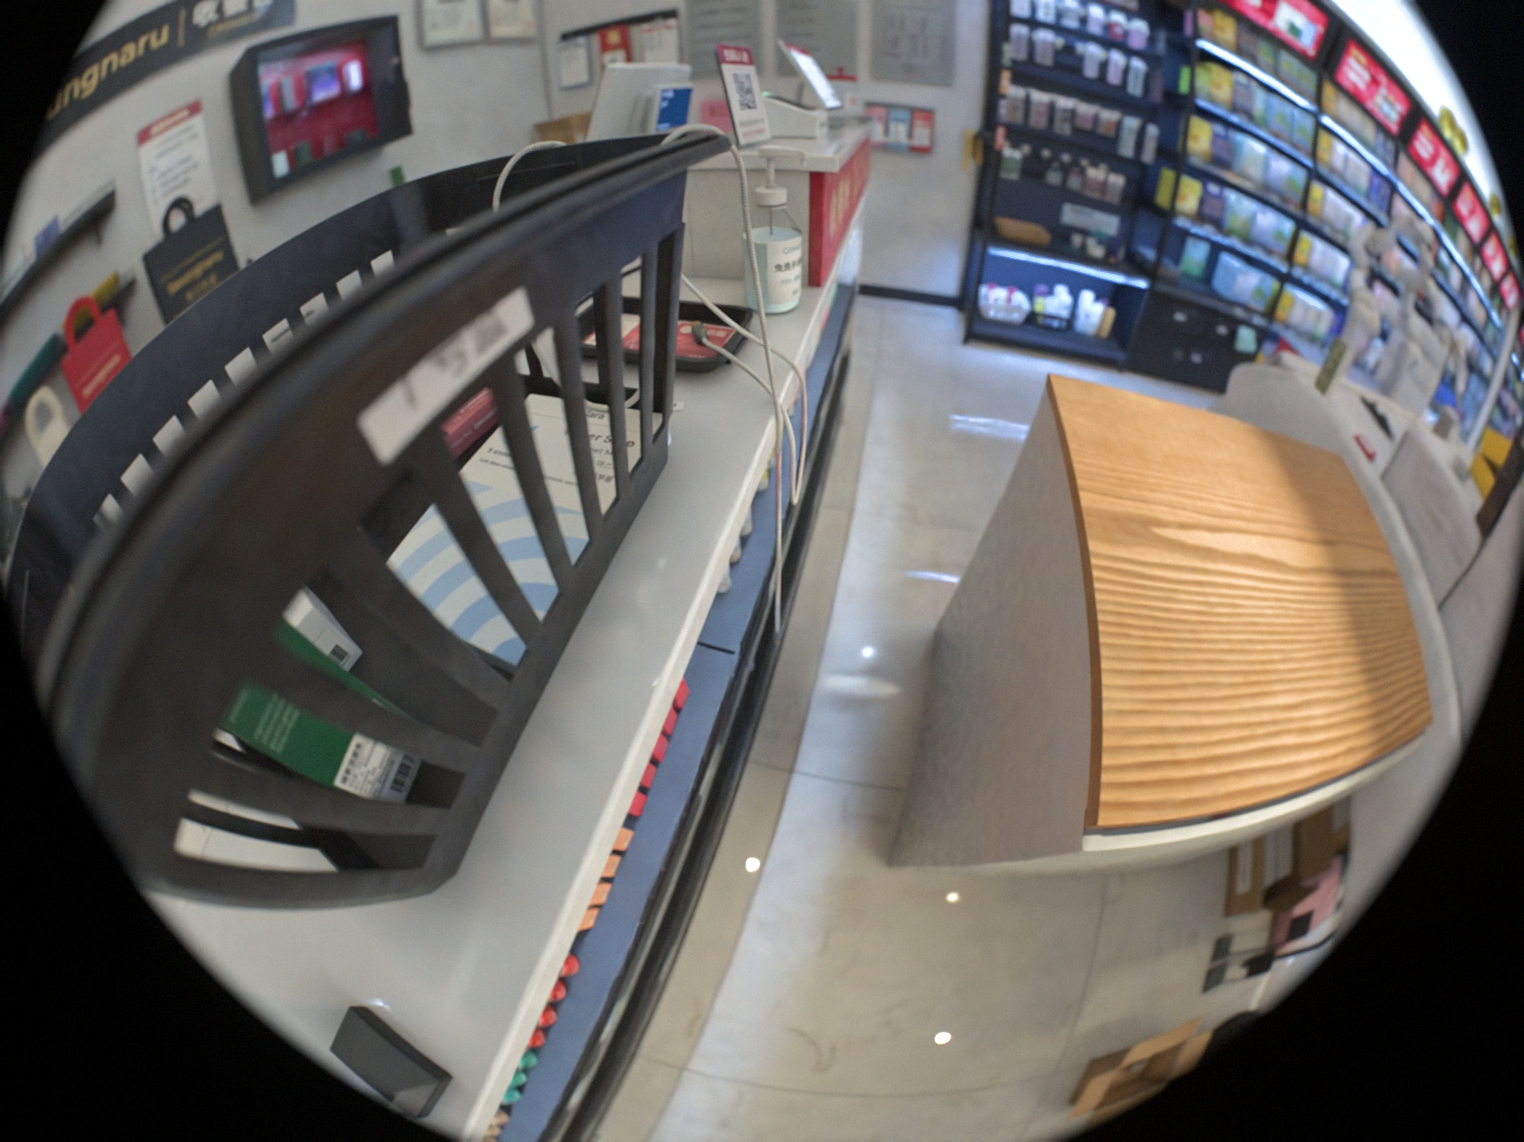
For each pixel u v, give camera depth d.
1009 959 0.441
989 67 1.692
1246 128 1.215
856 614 1.190
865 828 0.758
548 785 0.175
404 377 0.100
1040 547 0.548
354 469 0.088
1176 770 0.213
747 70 0.521
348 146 1.104
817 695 1.020
